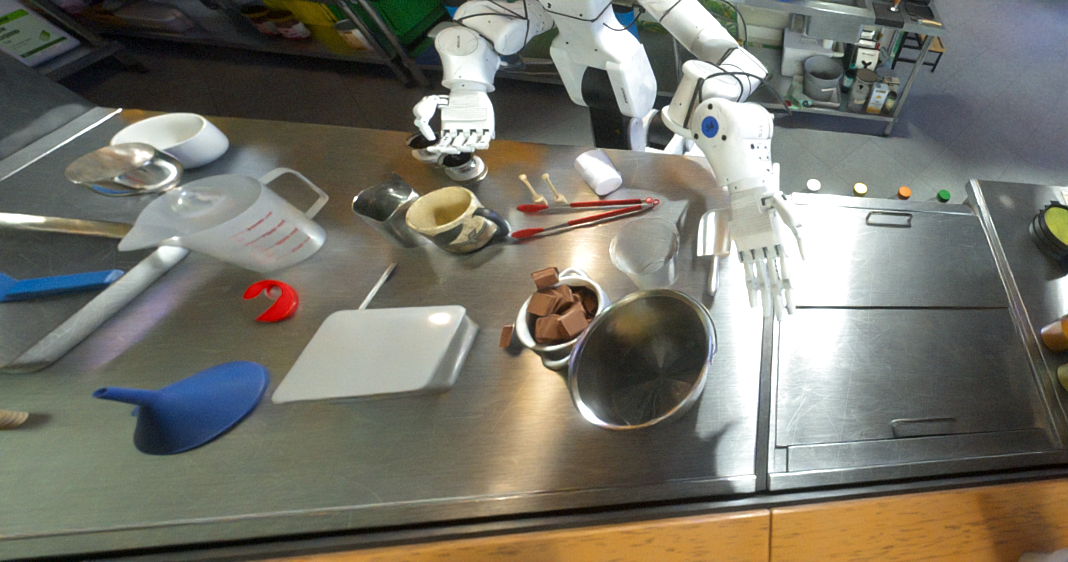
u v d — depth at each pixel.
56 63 1.534
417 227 0.664
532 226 0.806
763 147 0.520
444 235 0.685
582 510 0.577
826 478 0.596
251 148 0.787
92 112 0.767
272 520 0.460
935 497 0.460
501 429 0.596
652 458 0.612
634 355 0.693
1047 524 0.467
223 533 0.446
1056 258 1.046
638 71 1.095
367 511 0.479
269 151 0.790
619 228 0.844
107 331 0.573
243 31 1.784
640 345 0.705
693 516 0.426
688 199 0.927
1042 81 3.480
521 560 0.363
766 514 0.419
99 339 0.566
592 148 0.962
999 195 1.163
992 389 0.802
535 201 0.816
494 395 0.620
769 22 2.470
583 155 0.864
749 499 0.526
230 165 0.757
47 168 0.689
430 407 0.595
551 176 0.889
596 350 0.584
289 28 1.761
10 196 0.652
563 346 0.610
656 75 2.185
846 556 0.411
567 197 0.864
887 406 0.739
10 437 0.493
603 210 0.862
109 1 1.667
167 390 0.503
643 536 0.389
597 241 0.815
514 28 0.803
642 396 0.657
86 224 0.624
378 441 0.560
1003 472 0.676
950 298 0.908
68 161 0.703
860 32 1.957
